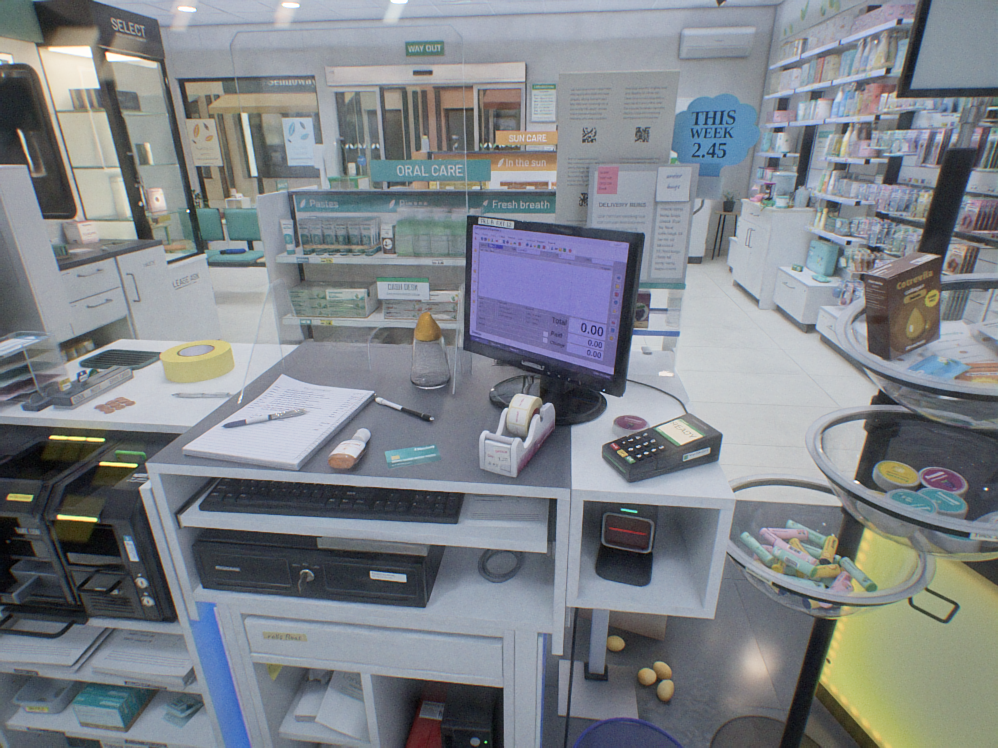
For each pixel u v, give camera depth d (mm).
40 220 1346
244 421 973
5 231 1281
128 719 1217
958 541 741
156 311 3435
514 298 1022
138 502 924
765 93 6710
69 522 972
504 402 1058
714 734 1480
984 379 689
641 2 6256
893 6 3710
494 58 6988
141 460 1020
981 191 3102
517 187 4154
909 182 3760
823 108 4651
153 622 1038
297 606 973
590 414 1013
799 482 1075
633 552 945
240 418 1001
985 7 753
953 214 838
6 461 1026
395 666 1004
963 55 776
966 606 1144
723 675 1646
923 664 1250
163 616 992
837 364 3894
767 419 3141
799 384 3583
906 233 3422
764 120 6709
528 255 980
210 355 1279
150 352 1420
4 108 1317
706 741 1466
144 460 1020
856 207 4457
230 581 973
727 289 5855
